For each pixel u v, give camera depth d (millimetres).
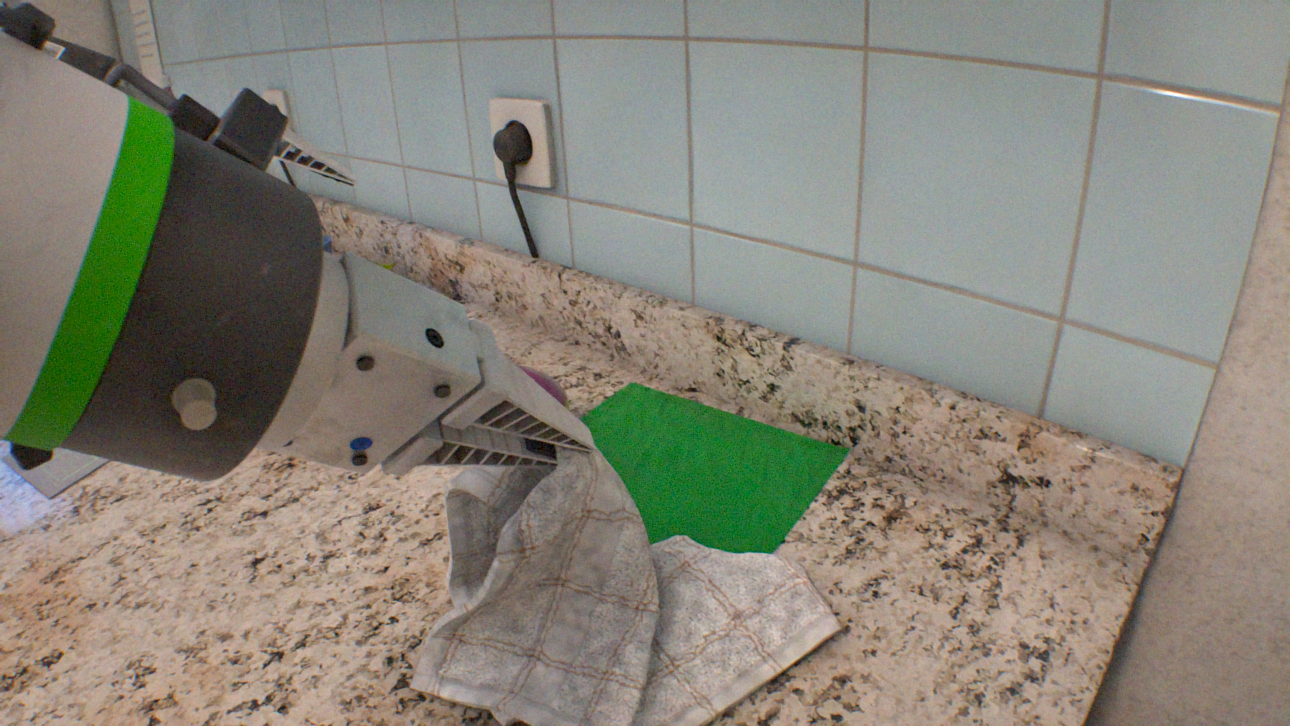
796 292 577
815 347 575
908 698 372
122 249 158
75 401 162
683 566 438
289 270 198
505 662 393
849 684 385
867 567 463
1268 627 401
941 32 421
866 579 454
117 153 159
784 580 424
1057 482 460
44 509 542
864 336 550
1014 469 480
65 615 436
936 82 436
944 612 423
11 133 136
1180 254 373
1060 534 471
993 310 470
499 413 302
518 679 383
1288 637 392
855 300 543
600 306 712
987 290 468
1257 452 378
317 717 376
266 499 552
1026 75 396
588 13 605
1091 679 366
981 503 508
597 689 366
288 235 201
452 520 396
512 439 340
